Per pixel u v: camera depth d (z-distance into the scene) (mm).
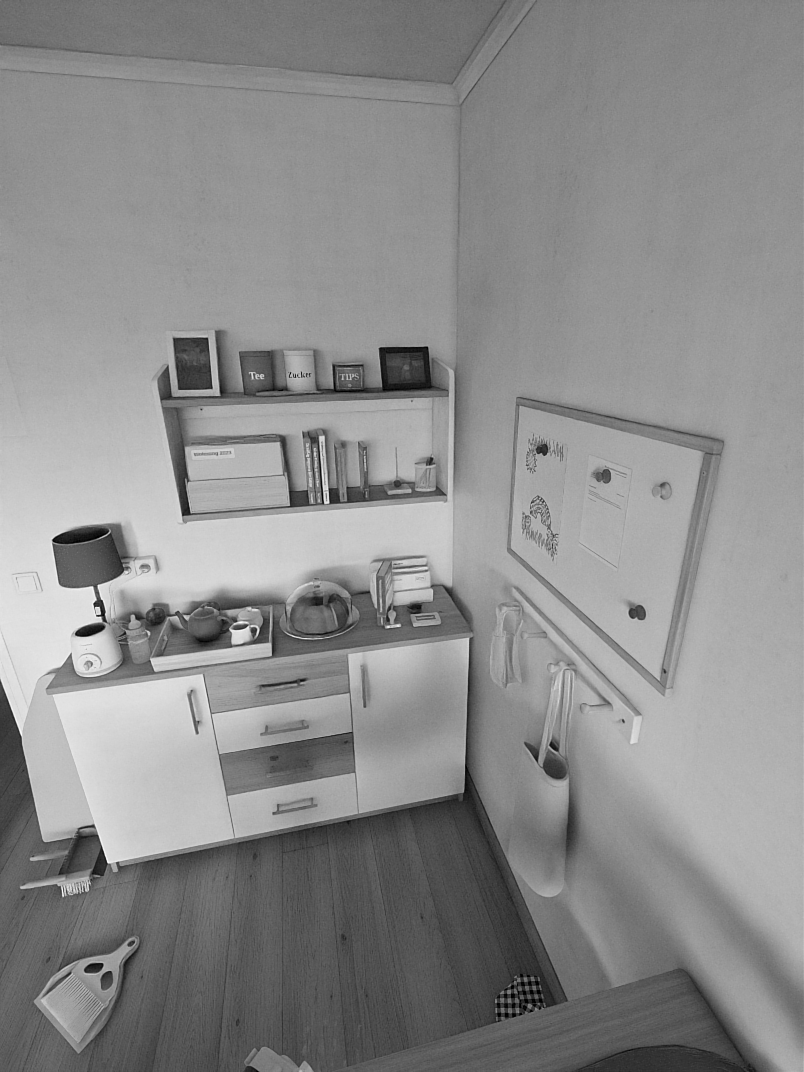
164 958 1661
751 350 703
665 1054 834
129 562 1887
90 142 1483
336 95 1566
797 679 682
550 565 1312
